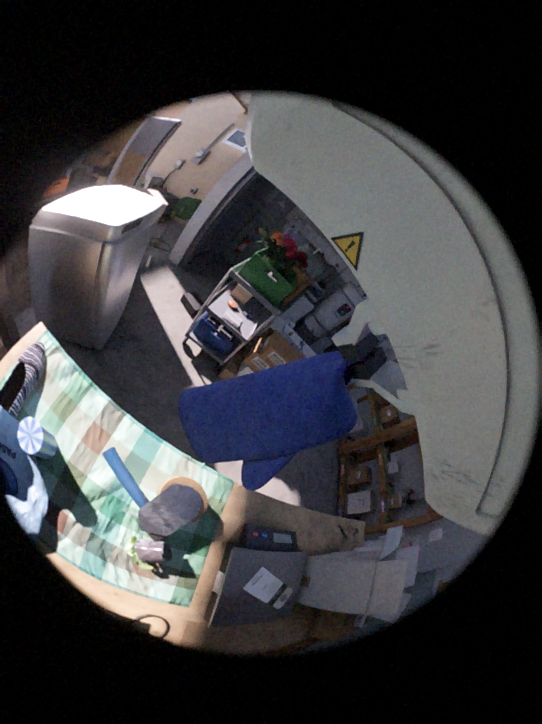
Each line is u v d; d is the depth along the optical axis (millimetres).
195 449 188
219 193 1367
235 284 1789
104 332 945
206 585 243
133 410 1075
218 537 355
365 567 283
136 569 179
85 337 863
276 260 1056
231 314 1479
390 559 358
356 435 2763
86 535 154
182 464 410
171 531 259
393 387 72
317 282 3039
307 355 2070
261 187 1945
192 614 153
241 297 1632
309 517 579
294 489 1685
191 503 317
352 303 2649
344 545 603
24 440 110
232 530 390
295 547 421
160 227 2235
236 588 242
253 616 188
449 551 520
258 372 151
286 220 2433
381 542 847
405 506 1491
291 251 987
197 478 417
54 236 283
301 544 486
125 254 644
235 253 3033
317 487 1919
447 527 793
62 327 720
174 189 2157
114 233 461
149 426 1109
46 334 252
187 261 2047
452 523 771
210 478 439
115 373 1079
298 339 2101
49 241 277
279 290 1177
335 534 610
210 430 169
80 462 237
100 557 142
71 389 283
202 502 337
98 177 673
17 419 137
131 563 182
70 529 133
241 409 145
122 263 677
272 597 258
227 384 166
